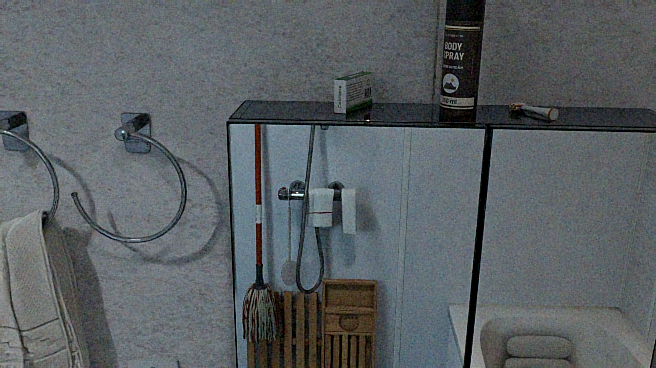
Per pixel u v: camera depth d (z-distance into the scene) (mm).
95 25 908
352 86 845
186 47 913
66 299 996
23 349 960
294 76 919
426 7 881
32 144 905
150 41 912
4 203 1002
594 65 896
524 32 886
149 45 914
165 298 1043
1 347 945
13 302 933
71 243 1019
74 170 979
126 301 1048
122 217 1001
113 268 1030
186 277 1029
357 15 889
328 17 891
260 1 888
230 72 921
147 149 959
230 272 1023
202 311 1048
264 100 932
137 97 939
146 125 948
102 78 932
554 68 900
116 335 1070
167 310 1050
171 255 1018
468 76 815
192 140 956
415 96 921
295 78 920
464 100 824
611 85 904
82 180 984
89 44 917
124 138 889
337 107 842
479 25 799
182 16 899
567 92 910
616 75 899
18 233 920
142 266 1026
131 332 1067
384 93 922
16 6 904
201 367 1082
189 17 899
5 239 922
